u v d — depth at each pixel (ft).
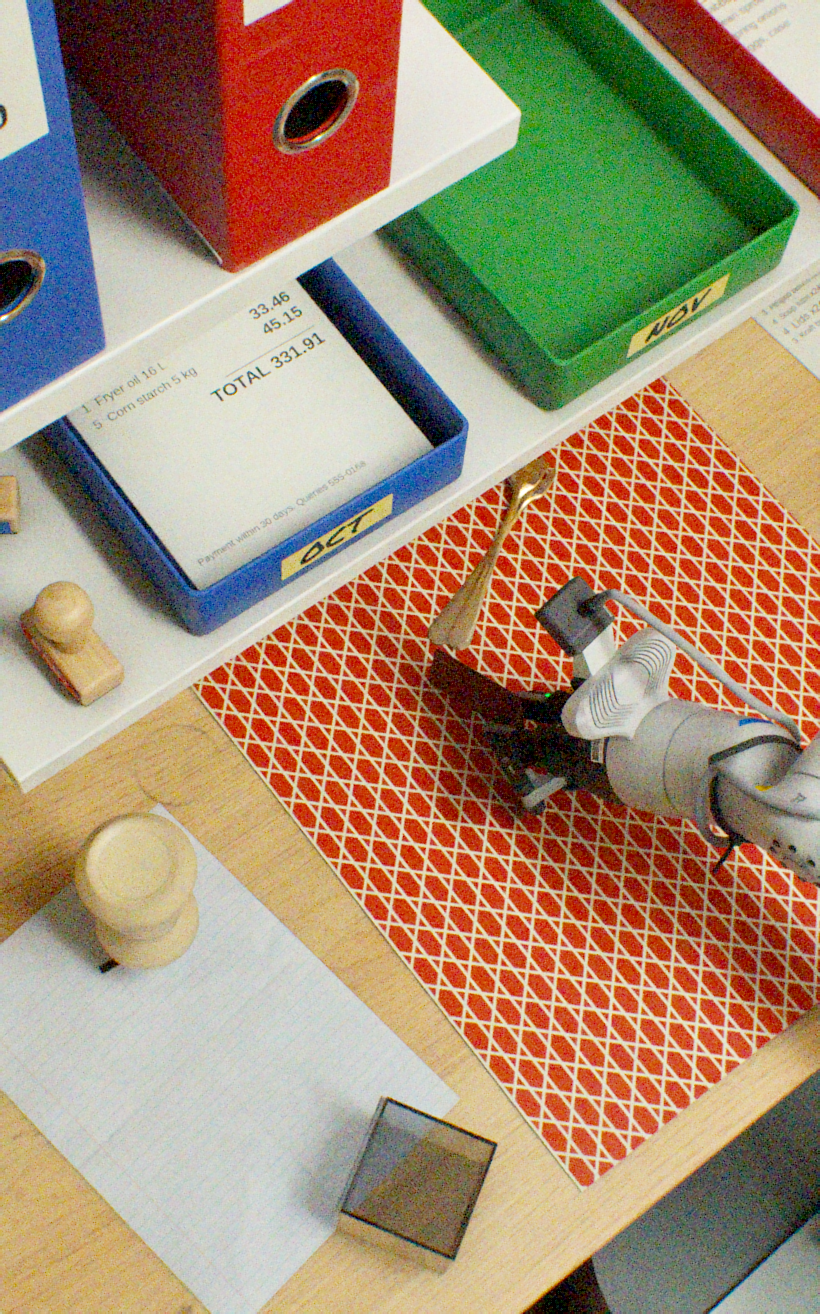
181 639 3.350
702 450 5.086
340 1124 4.337
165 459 3.409
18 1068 4.341
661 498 5.022
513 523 4.951
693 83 3.901
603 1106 4.389
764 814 3.653
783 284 3.739
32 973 4.427
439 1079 4.391
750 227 3.747
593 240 3.724
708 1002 4.500
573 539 4.958
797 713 4.805
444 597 4.869
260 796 4.636
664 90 3.732
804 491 5.066
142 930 3.978
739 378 5.190
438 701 4.755
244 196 2.132
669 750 3.955
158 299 2.224
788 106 3.719
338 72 2.056
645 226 3.745
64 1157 4.276
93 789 4.616
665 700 4.079
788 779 3.665
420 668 4.787
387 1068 4.393
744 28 3.930
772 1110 5.880
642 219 3.751
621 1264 5.674
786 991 4.523
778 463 5.094
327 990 4.455
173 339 2.250
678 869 4.624
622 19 3.953
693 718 3.974
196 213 2.222
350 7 1.986
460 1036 4.438
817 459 5.106
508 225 3.725
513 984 4.486
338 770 4.667
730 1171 5.800
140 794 4.618
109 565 3.397
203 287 2.234
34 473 3.459
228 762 4.665
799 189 3.814
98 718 3.282
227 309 2.275
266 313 3.542
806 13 3.955
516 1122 4.369
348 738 4.701
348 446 3.443
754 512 5.023
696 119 3.698
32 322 2.056
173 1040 4.387
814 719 4.802
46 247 1.972
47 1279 4.175
